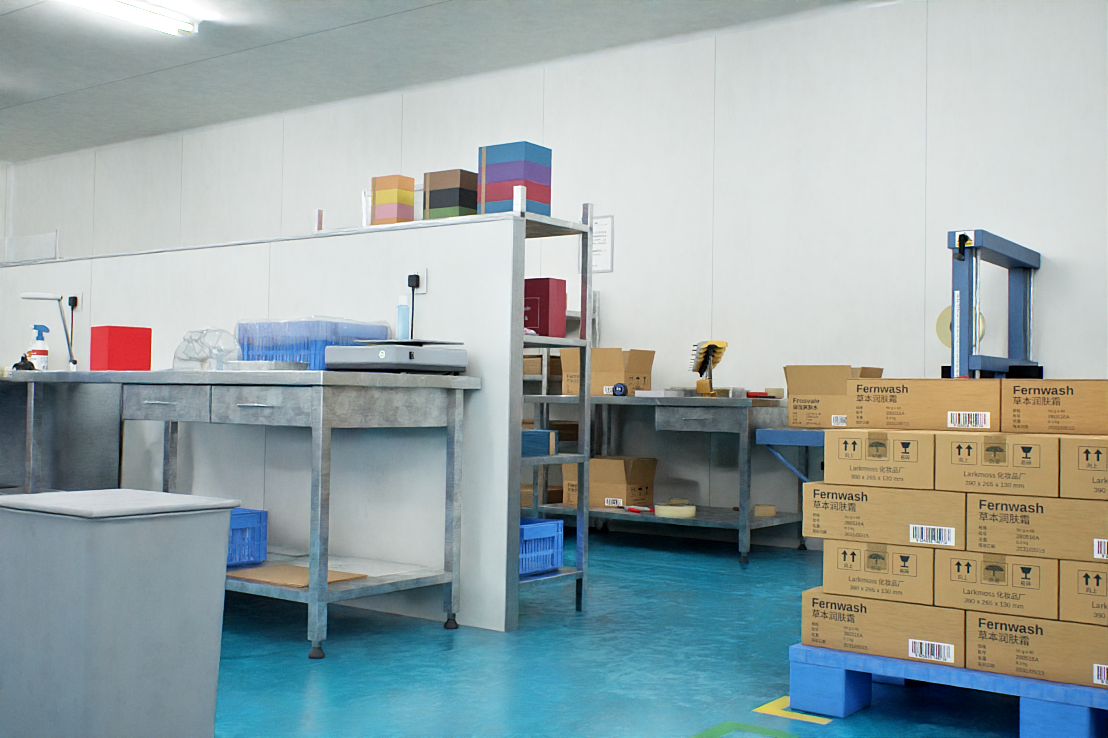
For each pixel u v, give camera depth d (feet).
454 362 12.286
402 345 11.707
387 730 8.610
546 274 23.196
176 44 22.656
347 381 11.020
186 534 7.075
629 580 15.939
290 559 13.141
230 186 28.927
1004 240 16.228
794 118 20.217
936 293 18.687
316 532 10.925
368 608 13.472
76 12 20.838
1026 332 17.774
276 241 14.591
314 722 8.787
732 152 20.891
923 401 9.842
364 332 12.914
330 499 13.893
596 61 22.671
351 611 13.310
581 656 11.191
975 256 15.591
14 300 18.068
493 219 12.567
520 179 13.216
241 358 13.210
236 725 8.672
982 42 18.401
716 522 18.134
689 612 13.611
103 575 6.639
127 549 6.756
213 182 29.315
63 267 17.320
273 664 10.643
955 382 9.691
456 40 22.096
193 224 29.722
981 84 18.388
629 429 21.949
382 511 13.396
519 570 12.998
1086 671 8.226
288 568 12.306
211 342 15.274
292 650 11.237
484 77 24.289
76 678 6.670
